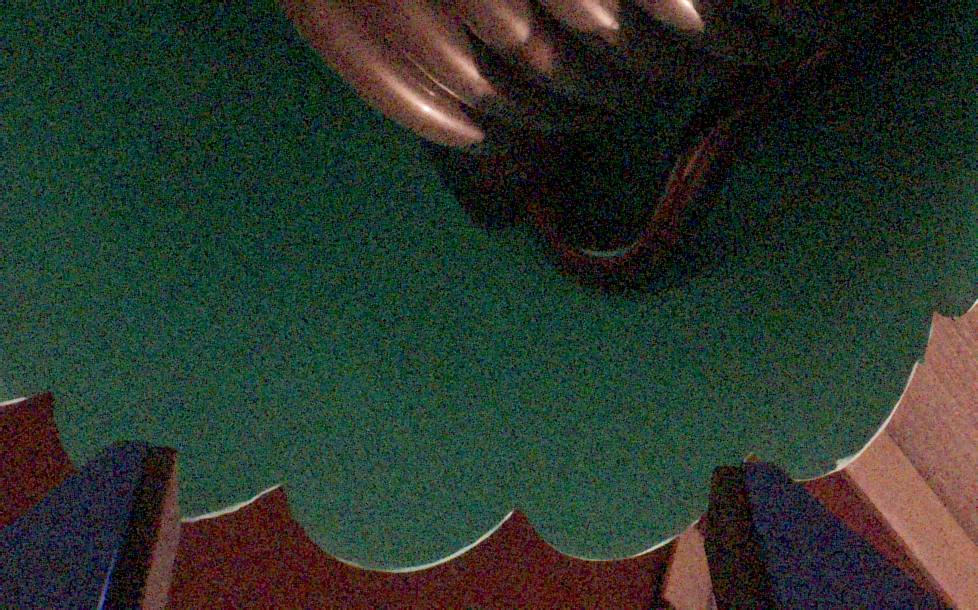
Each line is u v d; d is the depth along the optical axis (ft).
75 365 0.948
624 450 0.940
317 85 1.140
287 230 1.065
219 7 1.121
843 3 0.817
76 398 0.939
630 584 3.786
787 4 0.779
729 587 0.402
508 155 0.993
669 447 0.927
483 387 1.003
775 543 0.397
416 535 0.933
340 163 1.110
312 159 1.105
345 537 0.933
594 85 0.823
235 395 0.982
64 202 0.987
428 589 3.233
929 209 0.863
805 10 0.790
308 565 2.988
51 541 0.354
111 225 1.002
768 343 0.936
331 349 1.018
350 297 1.046
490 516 0.935
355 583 3.073
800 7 0.786
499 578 3.420
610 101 0.843
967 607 5.078
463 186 1.006
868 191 0.948
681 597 3.877
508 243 1.085
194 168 1.058
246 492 0.944
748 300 0.974
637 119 1.149
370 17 0.773
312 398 0.993
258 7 1.143
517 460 0.959
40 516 0.362
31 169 0.976
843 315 0.898
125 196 1.018
